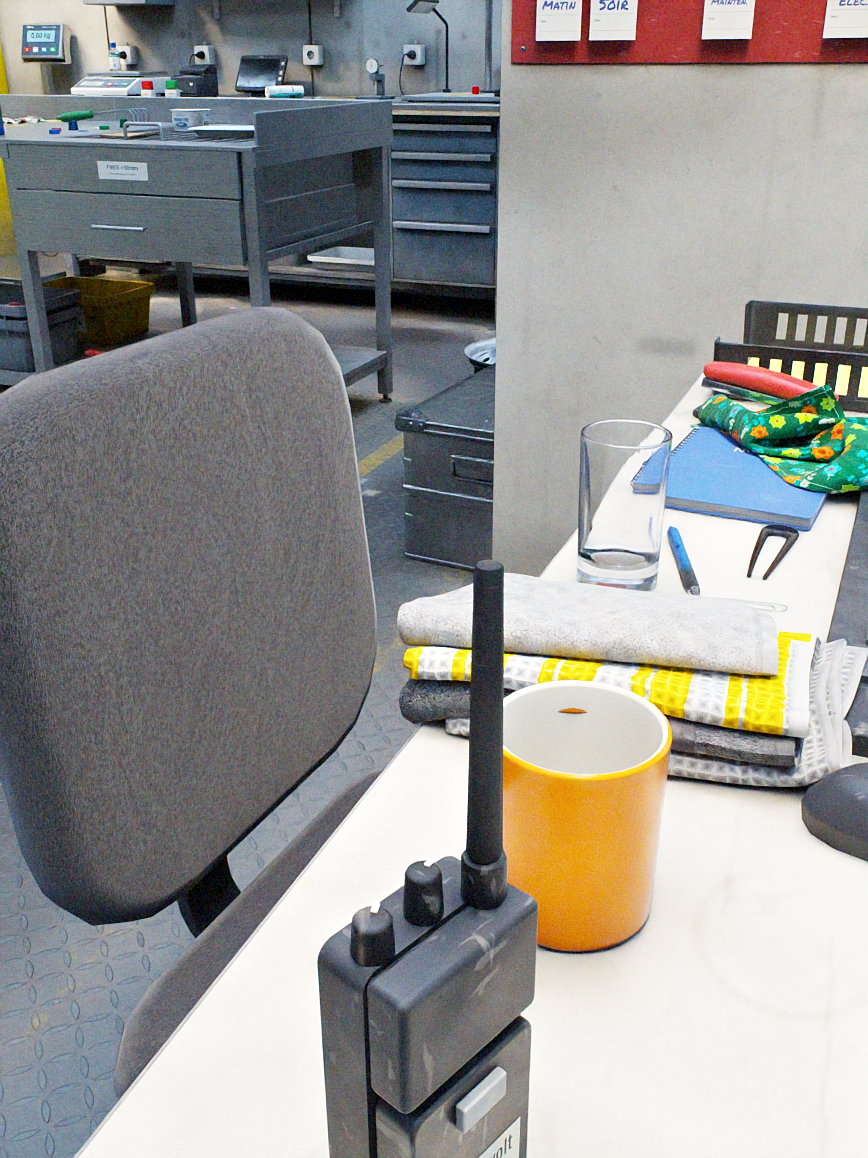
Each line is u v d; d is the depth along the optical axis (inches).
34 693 27.37
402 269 198.40
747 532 37.04
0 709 27.39
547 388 83.91
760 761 23.64
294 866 38.18
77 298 145.61
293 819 70.96
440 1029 12.64
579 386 82.89
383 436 141.33
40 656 27.27
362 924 12.47
